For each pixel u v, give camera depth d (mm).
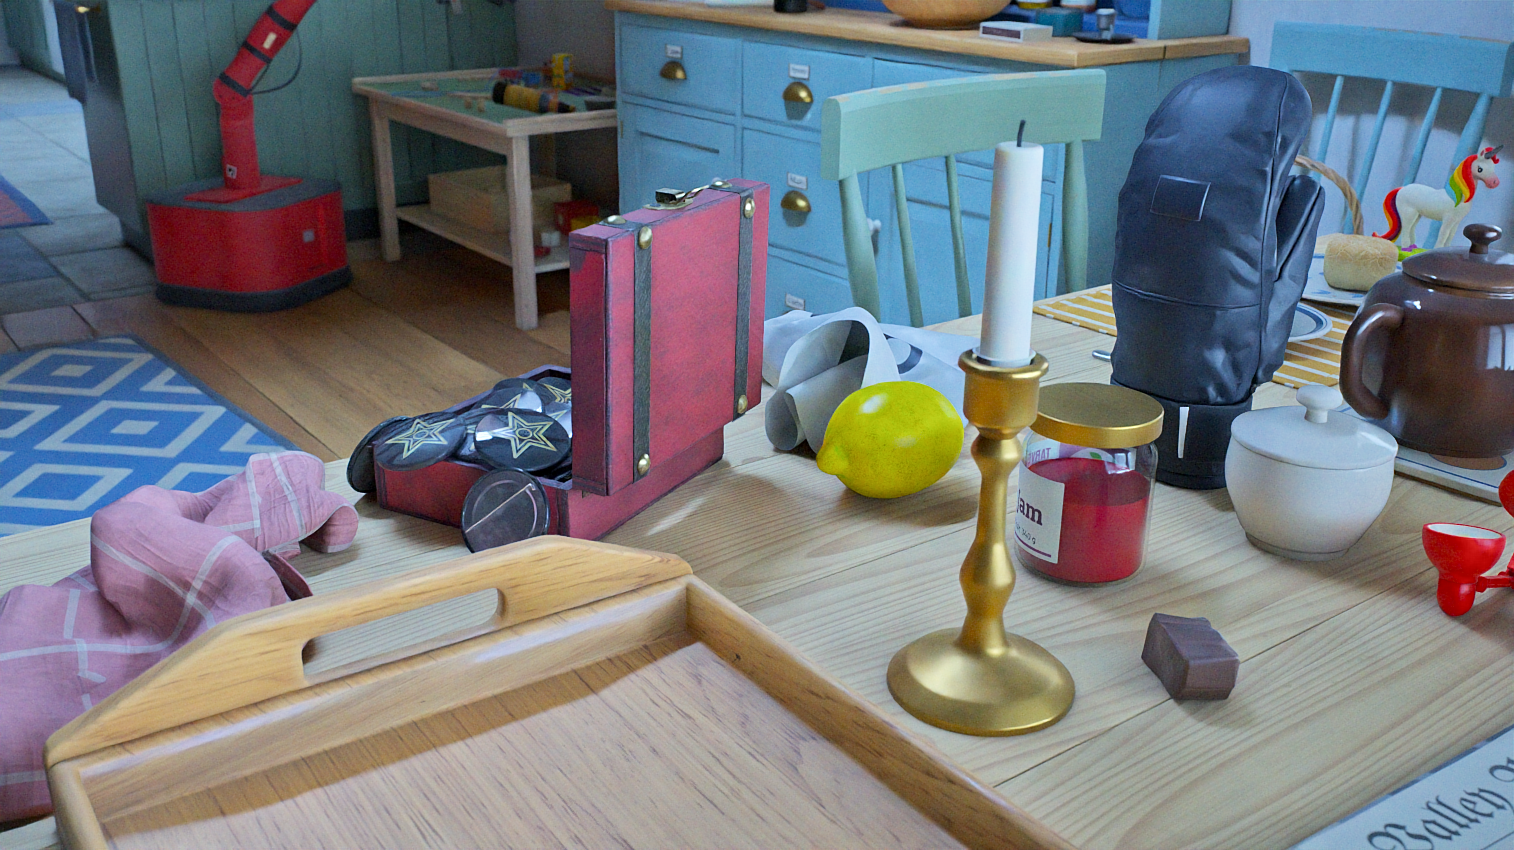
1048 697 641
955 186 1599
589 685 651
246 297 3919
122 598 671
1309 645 707
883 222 2817
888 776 577
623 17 3441
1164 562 795
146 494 717
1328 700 659
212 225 3869
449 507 826
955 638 666
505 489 789
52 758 543
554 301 4077
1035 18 2573
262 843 541
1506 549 814
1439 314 887
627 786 578
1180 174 850
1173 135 864
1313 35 2403
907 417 843
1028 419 608
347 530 796
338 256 4160
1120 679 675
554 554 650
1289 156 827
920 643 678
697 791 575
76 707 610
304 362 3529
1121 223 888
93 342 3656
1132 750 619
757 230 851
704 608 680
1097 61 2345
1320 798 587
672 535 824
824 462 851
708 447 914
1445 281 894
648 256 744
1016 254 584
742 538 821
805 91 2917
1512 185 2259
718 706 635
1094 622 728
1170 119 872
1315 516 771
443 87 4284
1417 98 2355
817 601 748
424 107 3933
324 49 4474
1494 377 874
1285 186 881
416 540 815
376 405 3235
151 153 4251
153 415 3148
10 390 3298
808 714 619
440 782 579
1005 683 640
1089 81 1655
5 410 3170
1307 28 2408
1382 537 828
